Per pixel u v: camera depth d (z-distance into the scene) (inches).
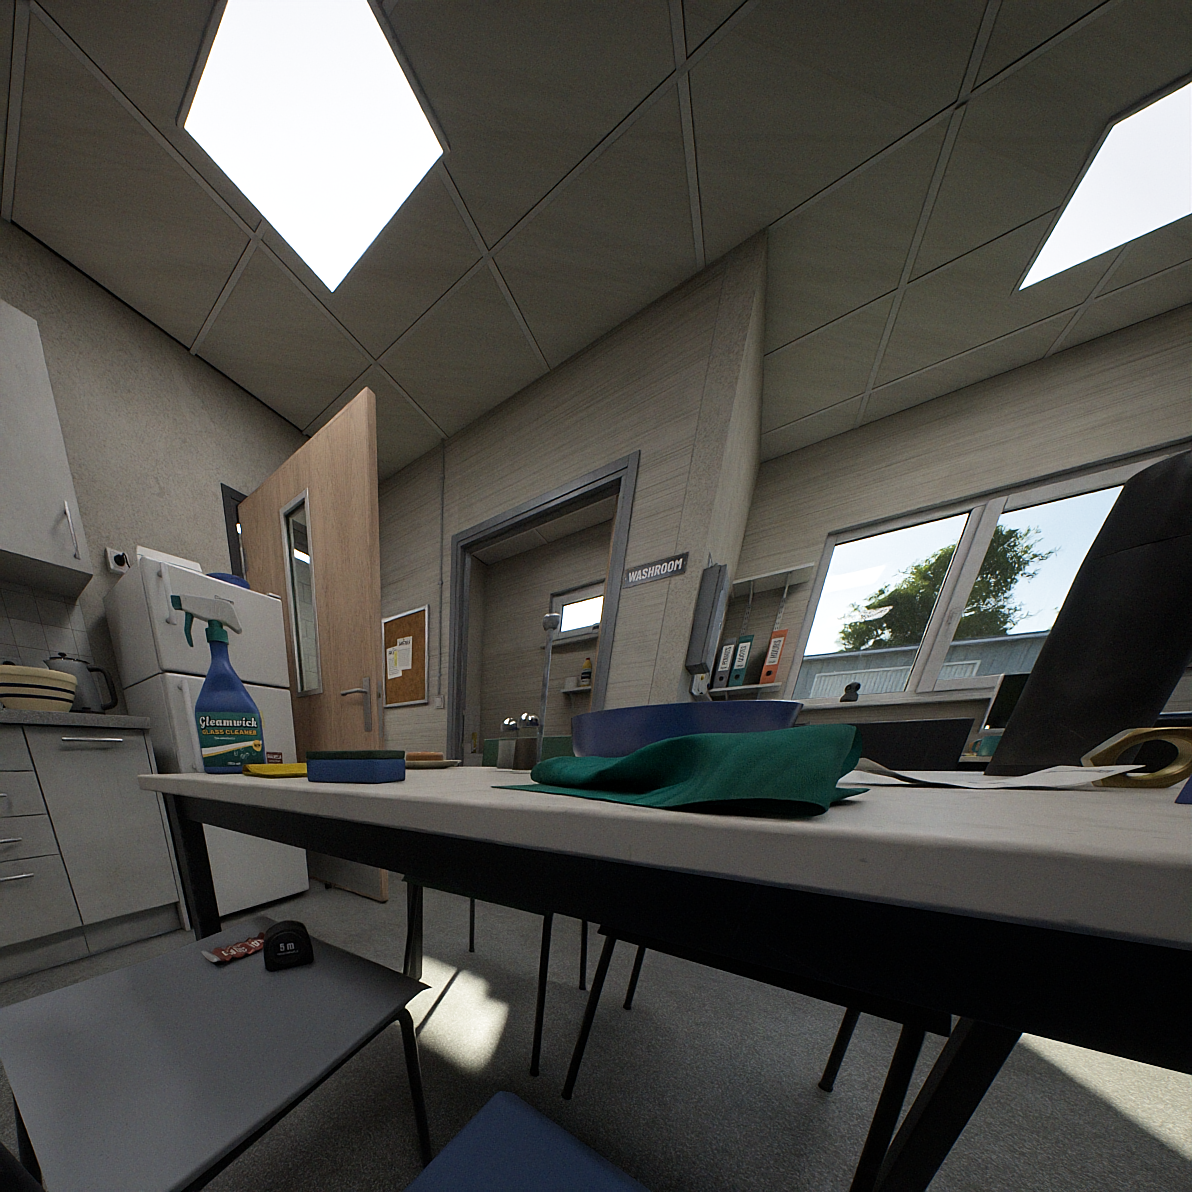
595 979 30.87
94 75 41.58
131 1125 12.86
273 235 54.45
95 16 38.33
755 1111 32.72
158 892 63.19
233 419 77.03
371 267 58.09
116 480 66.03
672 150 47.12
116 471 65.80
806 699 103.77
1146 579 13.29
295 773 20.10
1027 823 5.33
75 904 55.25
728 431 60.97
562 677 140.61
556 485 77.50
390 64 40.78
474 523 89.89
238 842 69.85
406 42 39.85
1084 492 73.97
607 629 77.29
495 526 86.86
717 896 7.42
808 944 6.72
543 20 38.72
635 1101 33.76
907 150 47.27
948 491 81.80
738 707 14.47
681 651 70.93
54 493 52.56
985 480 78.82
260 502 75.20
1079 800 7.85
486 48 40.22
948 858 4.58
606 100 43.47
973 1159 28.71
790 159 47.90
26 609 60.97
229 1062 15.73
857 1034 41.63
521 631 146.22
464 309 63.65
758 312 60.14
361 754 14.35
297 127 44.80
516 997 48.52
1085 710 14.54
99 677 69.48
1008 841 4.33
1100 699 14.28
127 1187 10.96
